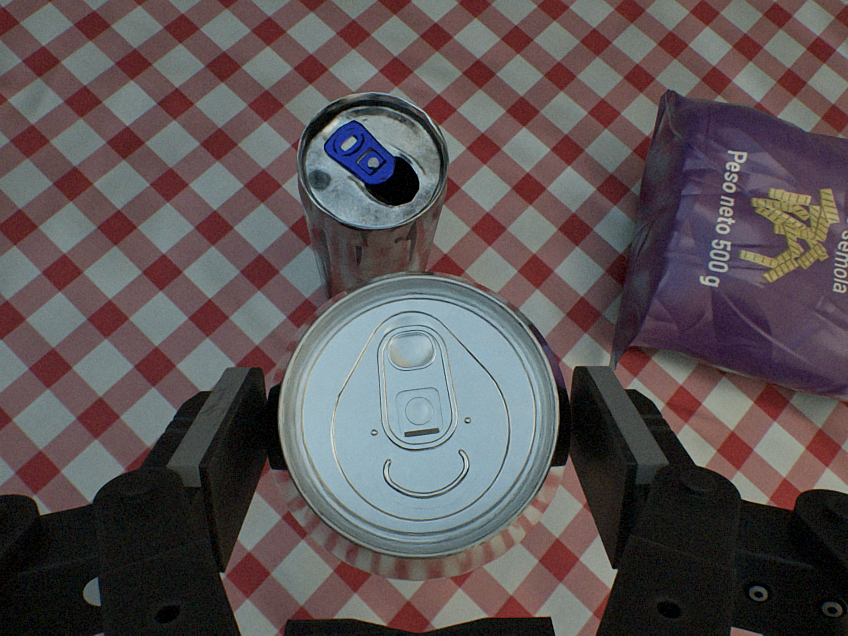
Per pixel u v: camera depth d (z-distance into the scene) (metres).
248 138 0.352
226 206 0.341
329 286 0.287
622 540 0.106
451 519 0.118
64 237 0.328
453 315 0.128
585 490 0.126
